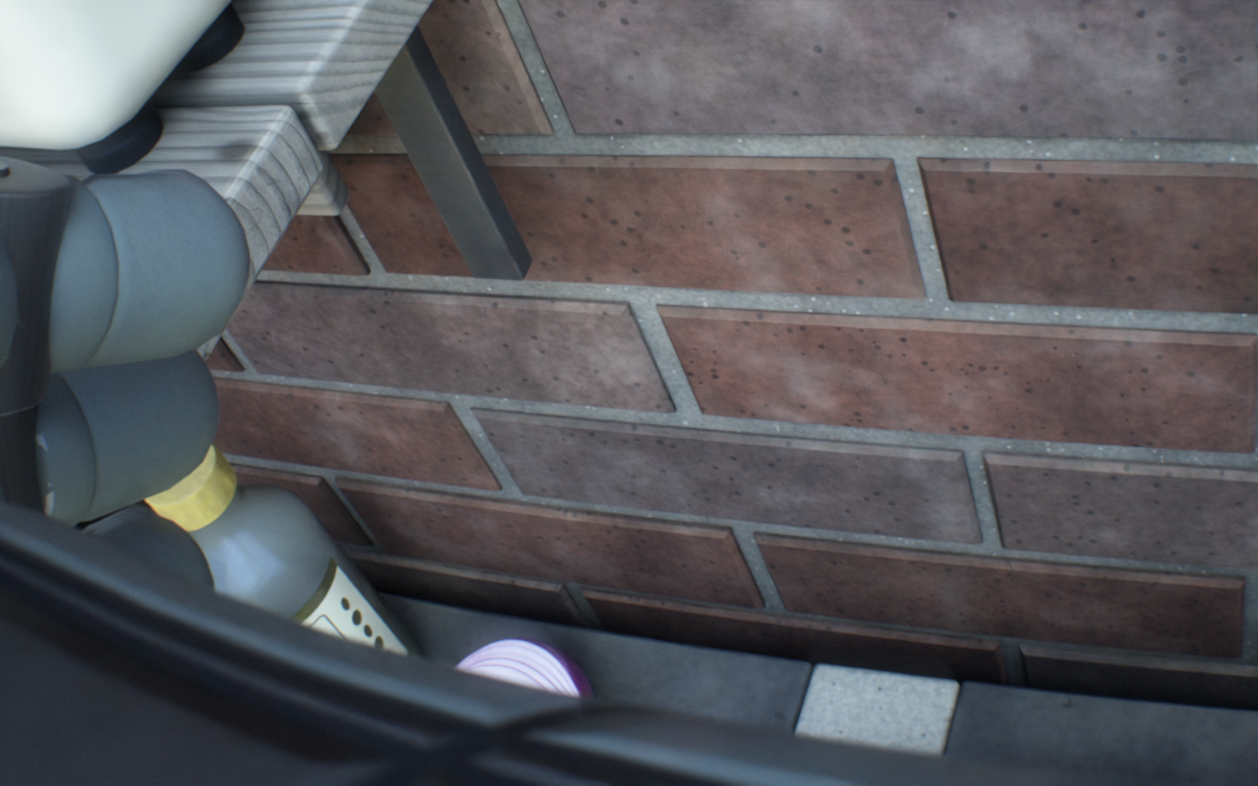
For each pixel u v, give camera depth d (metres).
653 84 0.459
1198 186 0.420
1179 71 0.391
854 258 0.491
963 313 0.499
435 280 0.584
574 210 0.519
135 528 0.142
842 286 0.504
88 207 0.098
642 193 0.501
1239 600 0.569
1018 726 0.619
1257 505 0.519
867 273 0.495
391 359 0.631
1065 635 0.629
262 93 0.352
